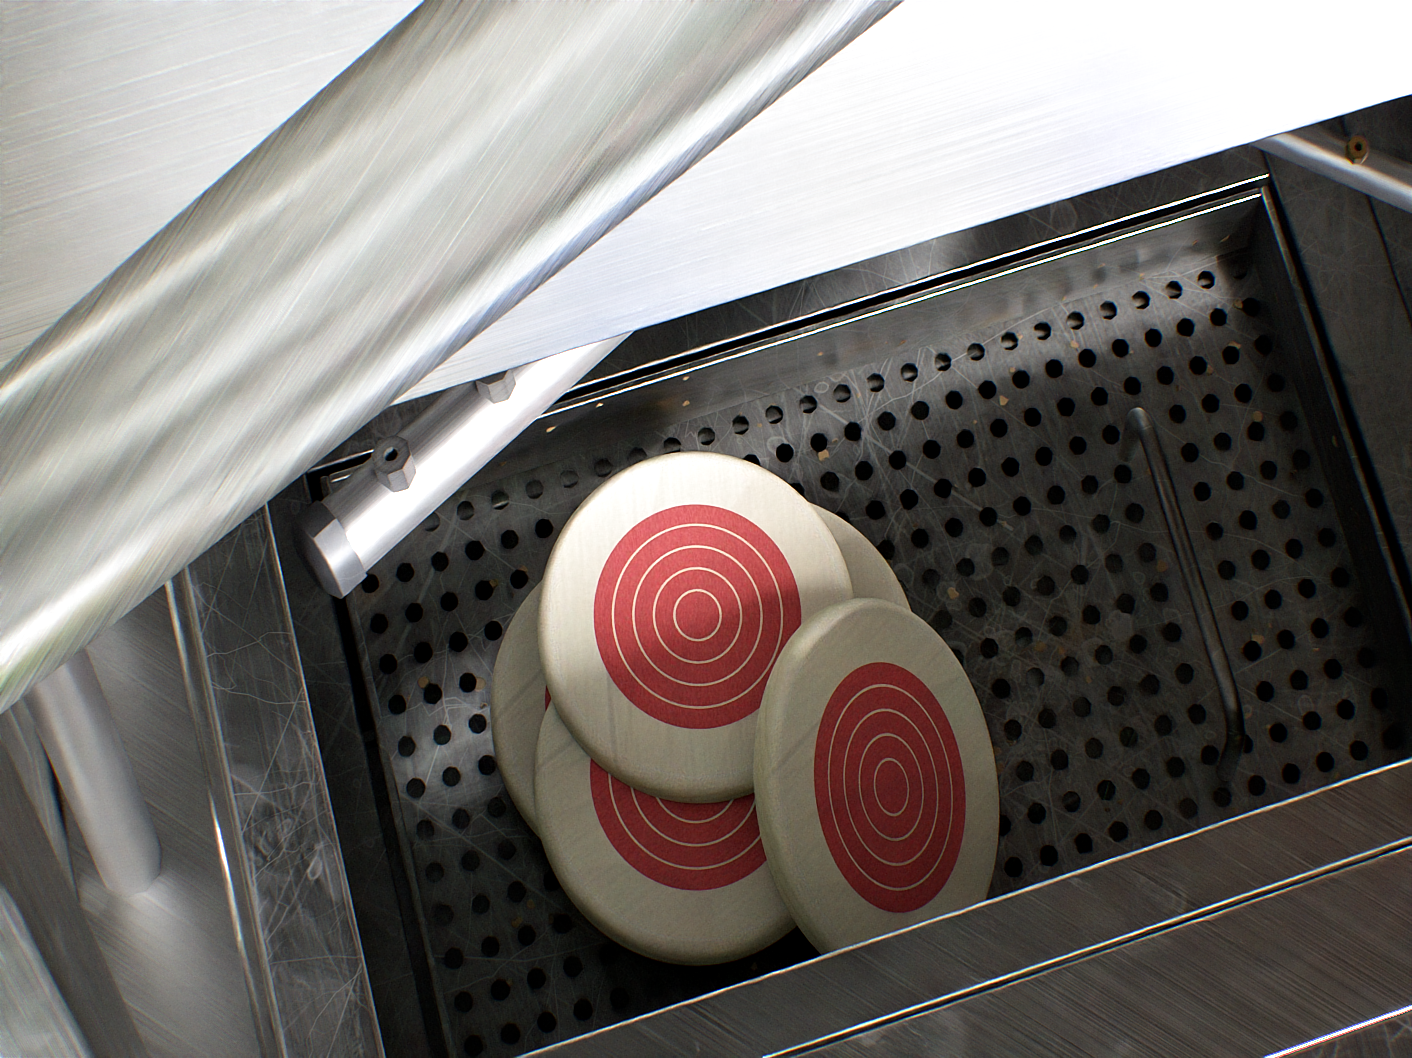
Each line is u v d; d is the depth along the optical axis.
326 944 0.850
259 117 0.367
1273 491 1.099
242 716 0.871
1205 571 1.089
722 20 0.281
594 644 1.027
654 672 1.024
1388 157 1.011
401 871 1.136
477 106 0.291
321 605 1.055
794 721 0.997
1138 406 1.109
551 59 0.287
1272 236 1.100
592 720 1.017
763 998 0.849
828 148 0.412
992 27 0.400
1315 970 0.847
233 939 0.858
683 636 1.029
